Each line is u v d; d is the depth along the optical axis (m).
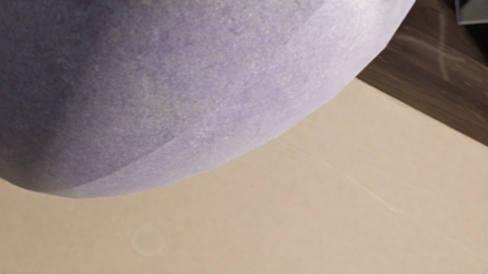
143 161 0.086
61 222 0.156
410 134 0.175
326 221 0.166
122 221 0.158
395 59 1.176
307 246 0.164
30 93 0.079
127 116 0.079
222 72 0.077
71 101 0.079
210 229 0.161
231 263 0.160
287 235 0.164
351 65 0.086
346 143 0.172
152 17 0.072
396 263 0.166
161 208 0.160
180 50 0.074
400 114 0.176
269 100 0.082
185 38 0.073
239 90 0.079
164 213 0.160
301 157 0.169
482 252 0.170
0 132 0.085
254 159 0.167
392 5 0.083
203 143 0.085
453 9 1.219
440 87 1.177
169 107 0.079
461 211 0.172
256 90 0.080
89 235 0.156
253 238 0.162
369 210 0.168
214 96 0.079
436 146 0.175
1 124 0.084
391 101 0.177
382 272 0.165
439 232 0.170
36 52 0.076
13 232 0.154
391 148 0.173
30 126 0.083
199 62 0.075
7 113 0.083
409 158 0.173
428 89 1.172
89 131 0.081
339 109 0.174
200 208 0.162
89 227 0.157
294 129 0.170
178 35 0.073
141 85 0.076
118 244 0.157
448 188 0.173
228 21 0.073
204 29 0.073
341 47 0.081
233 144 0.088
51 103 0.079
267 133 0.090
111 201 0.159
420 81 1.173
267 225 0.163
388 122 0.175
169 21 0.072
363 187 0.170
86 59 0.075
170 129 0.082
